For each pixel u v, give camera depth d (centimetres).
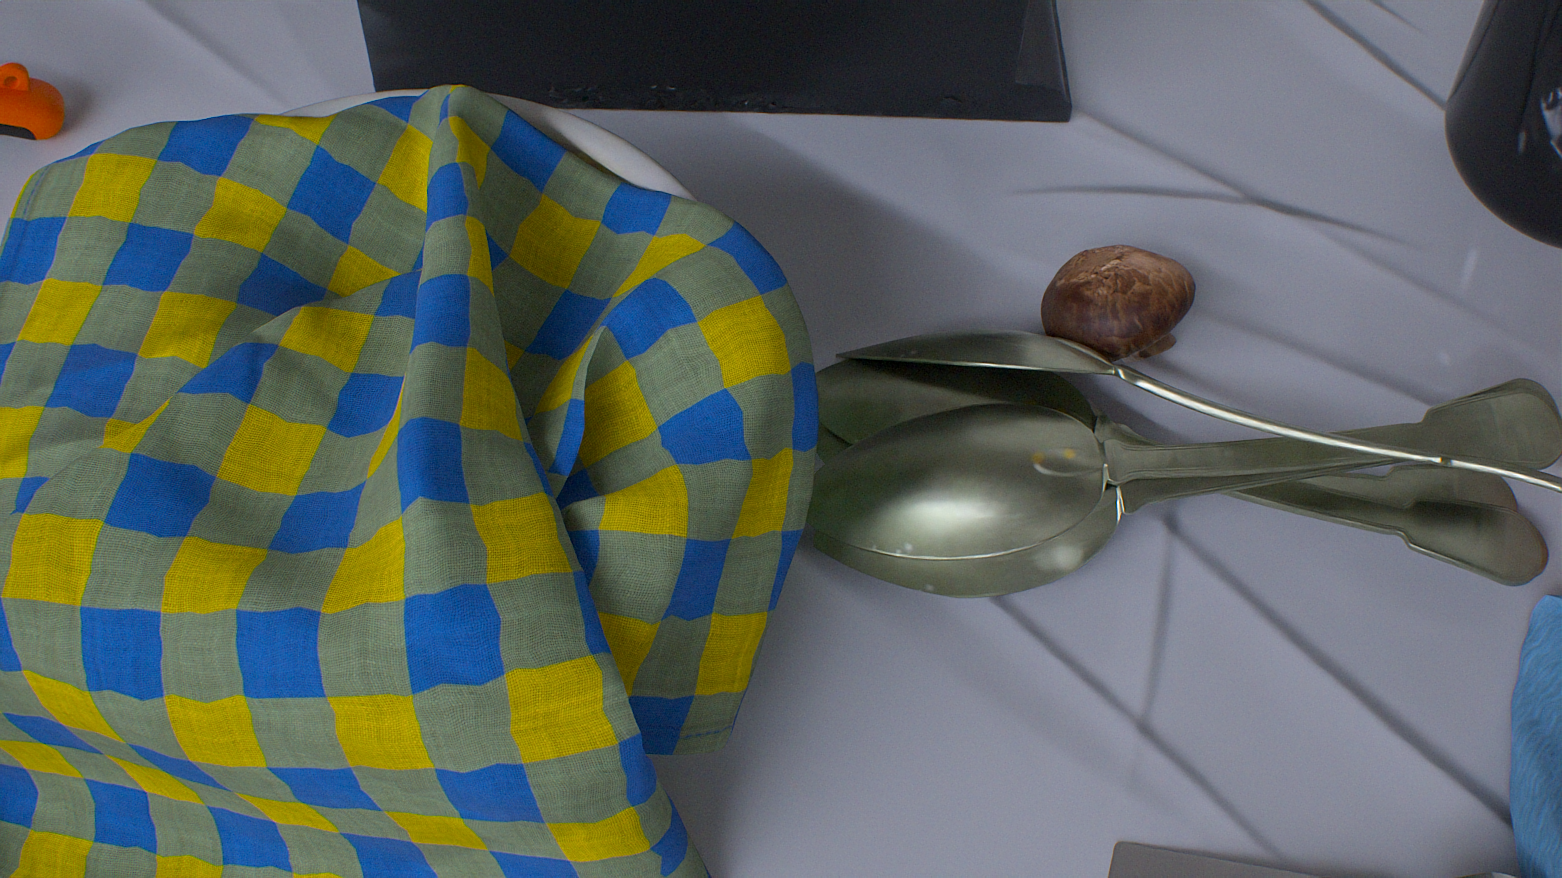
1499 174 51.0
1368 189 53.3
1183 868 39.3
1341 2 59.0
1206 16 58.2
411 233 43.0
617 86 53.5
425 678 32.2
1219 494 46.2
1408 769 41.2
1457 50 57.7
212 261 39.5
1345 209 52.7
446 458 33.9
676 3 50.4
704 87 53.4
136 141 40.9
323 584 33.2
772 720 42.0
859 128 54.3
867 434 45.5
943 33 51.2
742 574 37.5
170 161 40.9
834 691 42.5
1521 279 51.2
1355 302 50.4
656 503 35.3
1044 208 52.3
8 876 38.2
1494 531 43.6
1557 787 39.4
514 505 34.2
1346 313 50.1
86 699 33.8
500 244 41.3
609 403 38.1
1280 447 43.4
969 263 50.9
